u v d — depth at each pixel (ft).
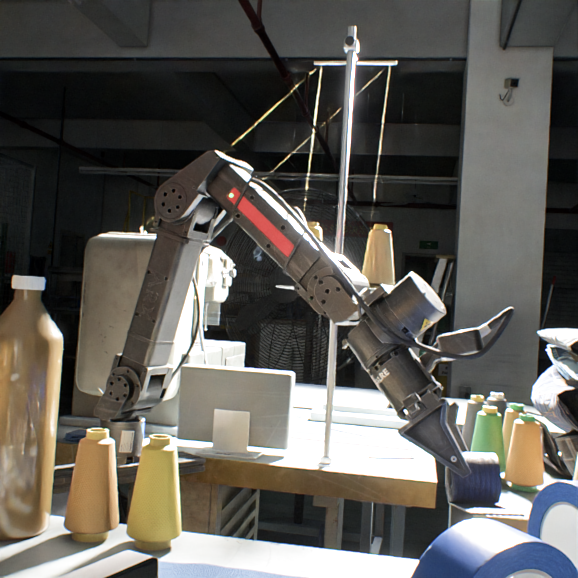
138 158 42.551
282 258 2.874
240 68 19.917
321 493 3.544
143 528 2.344
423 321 2.629
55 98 30.349
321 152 31.516
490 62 17.200
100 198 46.429
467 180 17.161
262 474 3.600
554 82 24.373
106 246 4.198
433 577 1.487
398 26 18.266
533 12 15.120
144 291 3.161
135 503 2.378
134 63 20.052
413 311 2.613
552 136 29.831
